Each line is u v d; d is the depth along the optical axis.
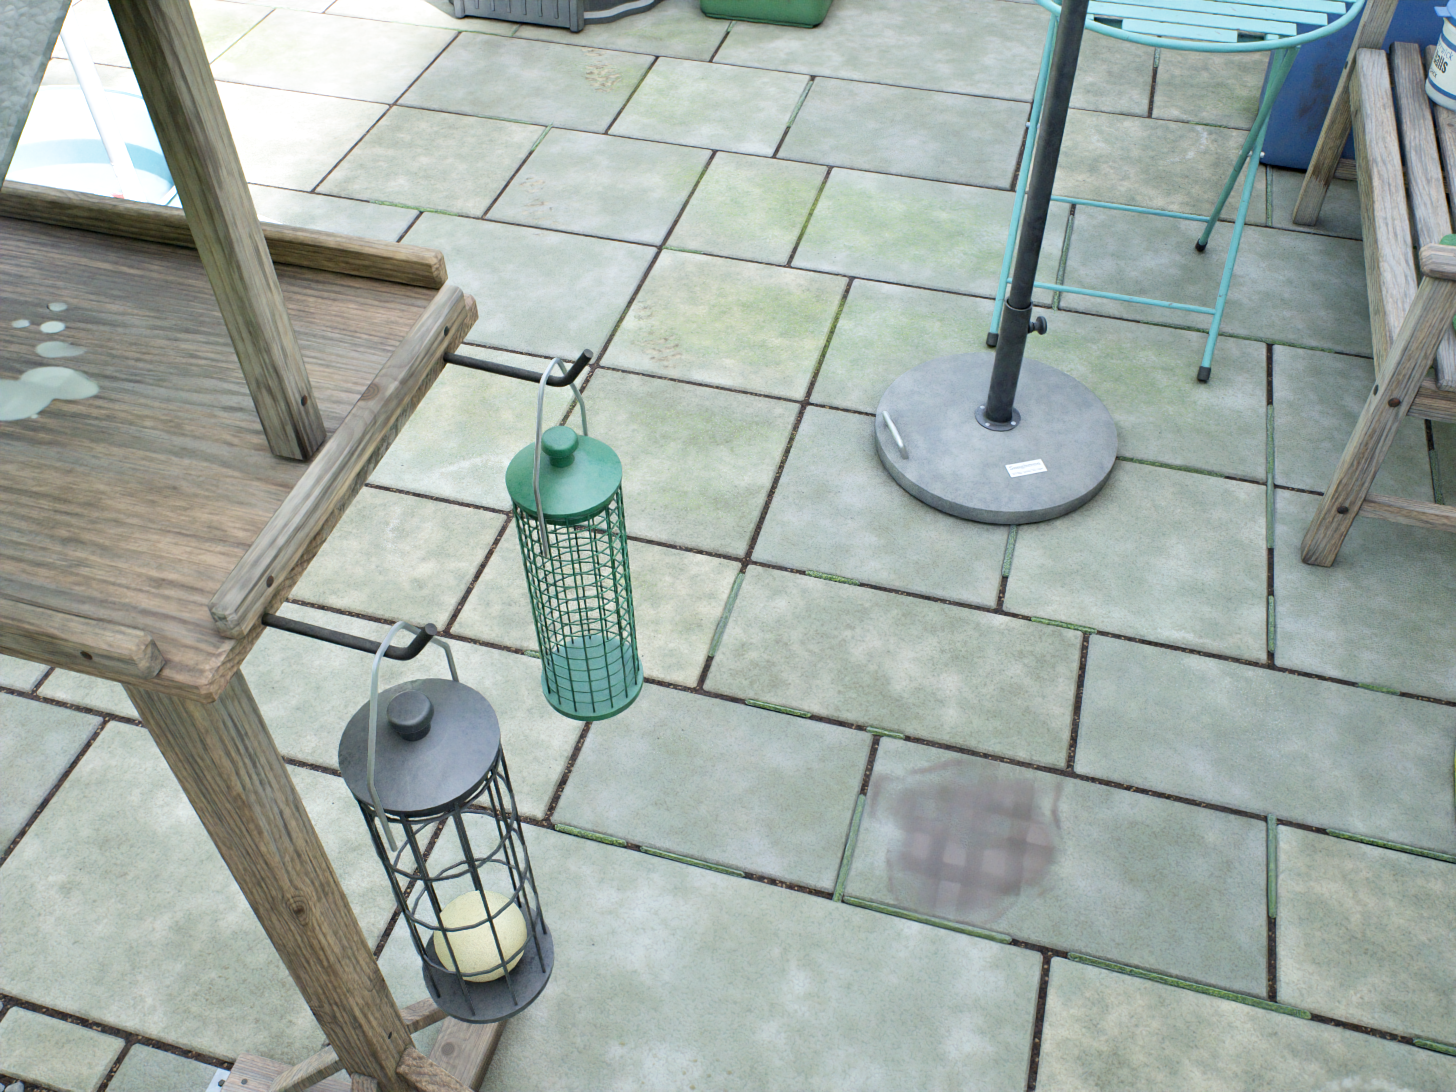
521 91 3.477
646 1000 1.742
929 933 1.805
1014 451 2.395
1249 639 2.163
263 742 0.981
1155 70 3.547
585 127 3.343
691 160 3.227
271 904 1.098
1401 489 2.406
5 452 0.689
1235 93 3.444
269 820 1.013
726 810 1.944
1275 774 1.981
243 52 3.644
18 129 0.363
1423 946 1.787
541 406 0.742
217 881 1.868
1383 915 1.819
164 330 0.762
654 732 2.042
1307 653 2.142
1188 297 2.822
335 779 1.986
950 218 3.040
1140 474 2.438
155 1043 1.711
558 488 0.786
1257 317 2.771
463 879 1.867
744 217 3.050
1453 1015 1.720
